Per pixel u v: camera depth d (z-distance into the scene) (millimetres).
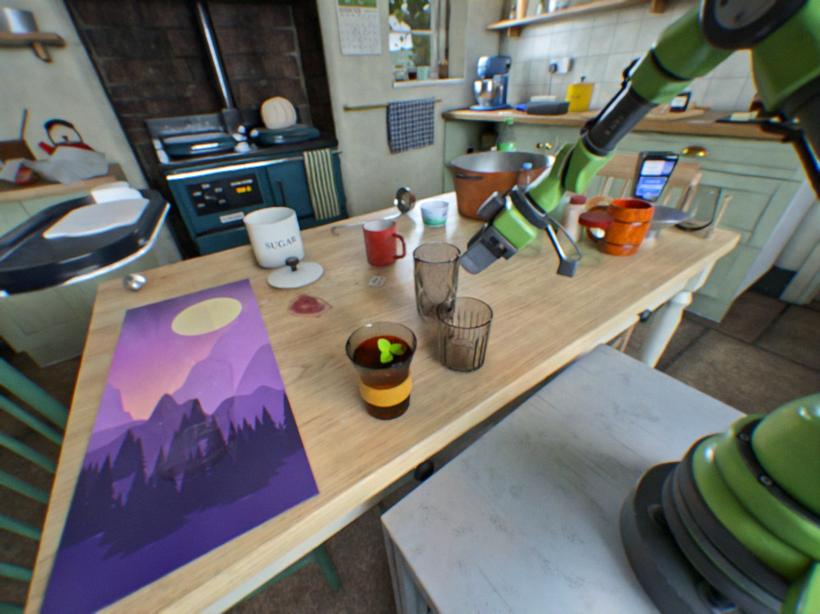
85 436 434
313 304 669
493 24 2516
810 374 1423
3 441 583
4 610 463
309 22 2132
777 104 220
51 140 1520
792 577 229
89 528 337
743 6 216
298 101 2515
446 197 1235
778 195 1364
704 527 272
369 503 472
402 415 436
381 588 892
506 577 340
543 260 778
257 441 411
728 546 256
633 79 301
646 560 317
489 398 452
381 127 2503
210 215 1932
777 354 1532
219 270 822
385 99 2422
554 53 2413
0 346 1849
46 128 1486
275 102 2053
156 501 356
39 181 1454
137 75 1988
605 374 560
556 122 1974
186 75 2107
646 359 1082
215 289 736
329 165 2086
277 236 770
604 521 377
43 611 284
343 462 385
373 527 1017
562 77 2424
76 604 286
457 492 412
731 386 1390
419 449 403
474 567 348
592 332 558
